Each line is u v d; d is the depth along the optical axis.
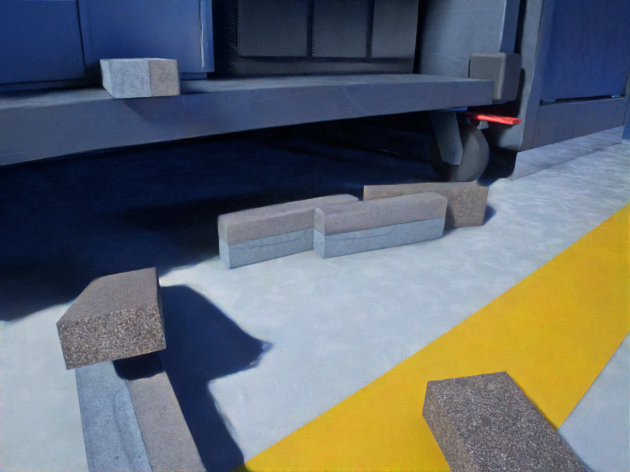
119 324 0.221
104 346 0.219
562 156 0.872
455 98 0.577
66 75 0.394
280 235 0.441
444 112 0.676
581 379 0.281
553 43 0.715
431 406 0.241
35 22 0.364
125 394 0.233
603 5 0.823
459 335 0.329
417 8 0.666
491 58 0.627
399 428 0.245
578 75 0.828
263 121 0.389
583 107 0.864
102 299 0.256
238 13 0.492
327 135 1.063
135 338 0.224
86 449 0.198
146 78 0.300
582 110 0.865
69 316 0.222
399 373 0.289
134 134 0.318
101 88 0.386
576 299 0.378
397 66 0.683
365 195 0.515
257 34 0.514
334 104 0.439
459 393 0.236
